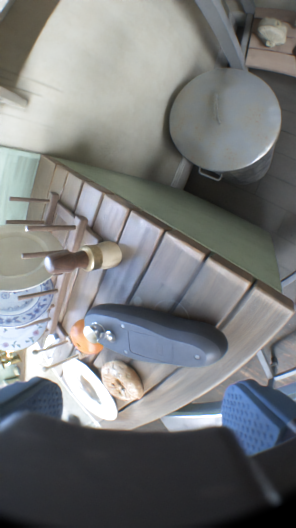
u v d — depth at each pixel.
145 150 0.802
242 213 0.923
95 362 0.315
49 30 0.341
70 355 0.387
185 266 0.215
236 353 0.155
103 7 0.378
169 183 1.053
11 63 0.335
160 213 0.315
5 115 0.393
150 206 0.339
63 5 0.315
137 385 0.220
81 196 0.356
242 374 0.751
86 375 0.323
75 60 0.436
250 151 0.477
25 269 0.288
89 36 0.416
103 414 0.274
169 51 0.625
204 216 0.464
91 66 0.475
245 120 0.470
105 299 0.301
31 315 0.294
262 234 0.612
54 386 0.061
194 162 0.610
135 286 0.265
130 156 0.759
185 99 0.617
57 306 0.360
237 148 0.500
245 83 0.464
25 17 0.282
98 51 0.461
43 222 0.391
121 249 0.283
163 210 0.347
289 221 0.743
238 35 0.845
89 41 0.426
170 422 0.219
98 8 0.373
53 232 0.423
